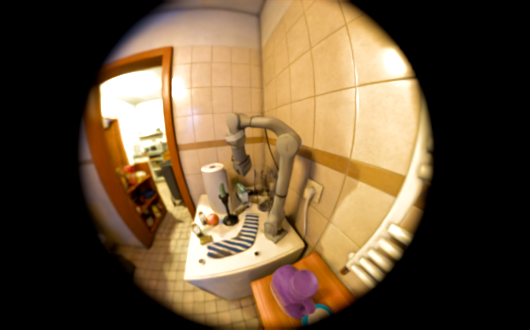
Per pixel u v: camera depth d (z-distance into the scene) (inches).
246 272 10.87
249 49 24.30
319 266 10.56
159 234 37.26
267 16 17.10
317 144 13.62
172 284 17.70
